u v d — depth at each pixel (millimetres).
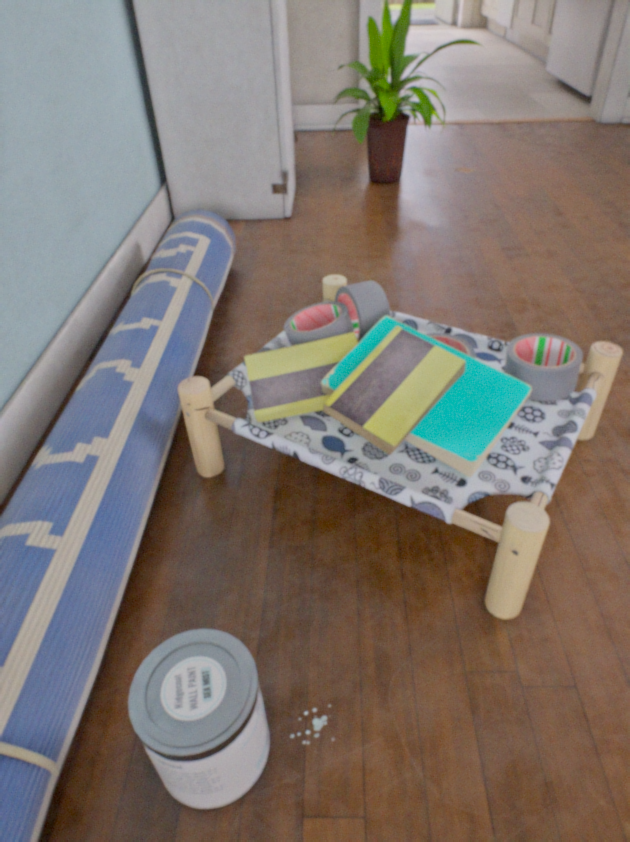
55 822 532
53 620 560
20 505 656
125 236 1371
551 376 775
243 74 1463
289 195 1665
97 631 596
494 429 708
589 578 720
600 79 2443
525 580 634
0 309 862
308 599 706
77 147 1123
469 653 648
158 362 903
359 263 1442
